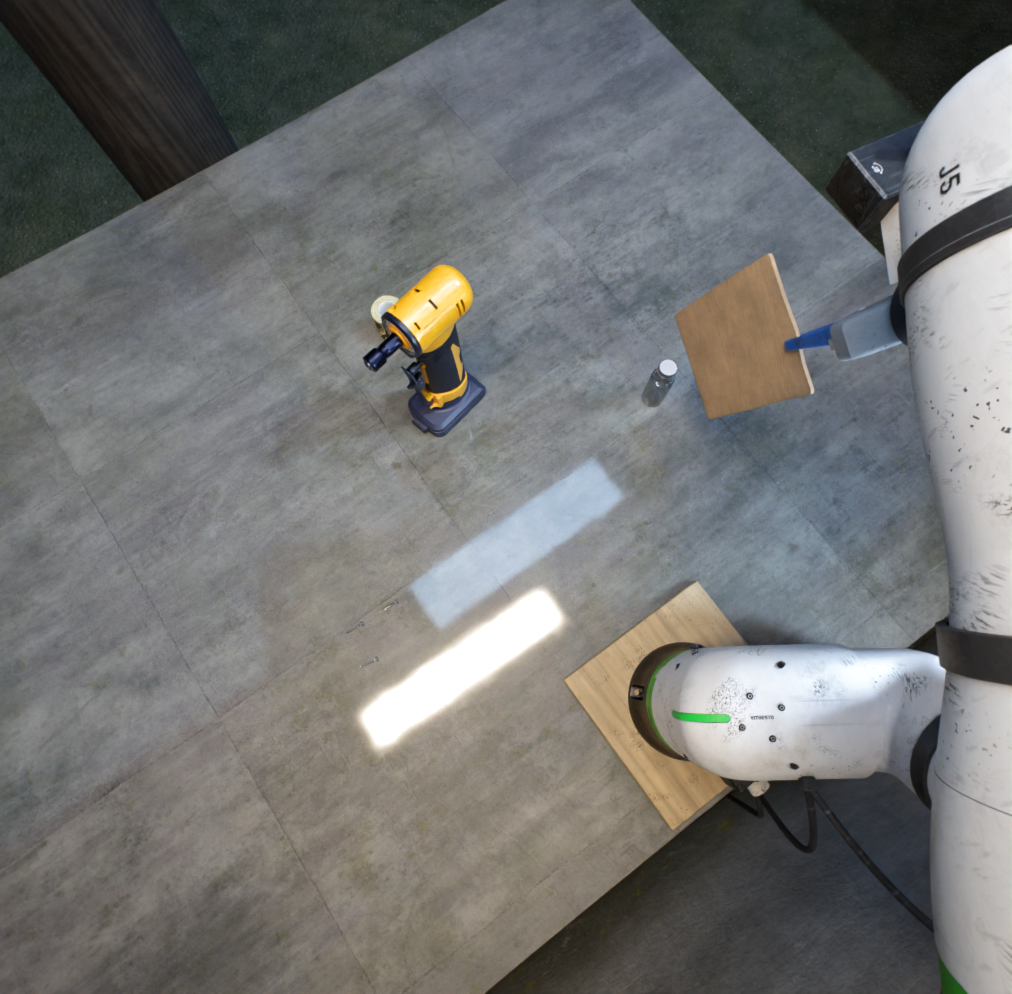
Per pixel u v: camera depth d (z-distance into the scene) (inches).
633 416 36.27
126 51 37.66
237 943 29.74
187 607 33.65
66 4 34.79
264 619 33.48
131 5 36.98
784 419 36.19
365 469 35.53
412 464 35.60
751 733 21.98
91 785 31.47
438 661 32.91
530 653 33.00
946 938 9.77
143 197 49.38
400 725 32.12
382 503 35.04
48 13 34.88
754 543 34.40
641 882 54.23
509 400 36.54
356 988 29.26
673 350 37.30
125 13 36.73
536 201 39.92
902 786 42.64
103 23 36.07
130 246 39.20
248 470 35.55
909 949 30.49
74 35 36.12
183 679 32.72
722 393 29.39
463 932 29.80
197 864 30.57
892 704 22.34
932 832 10.37
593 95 41.95
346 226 39.52
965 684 9.74
